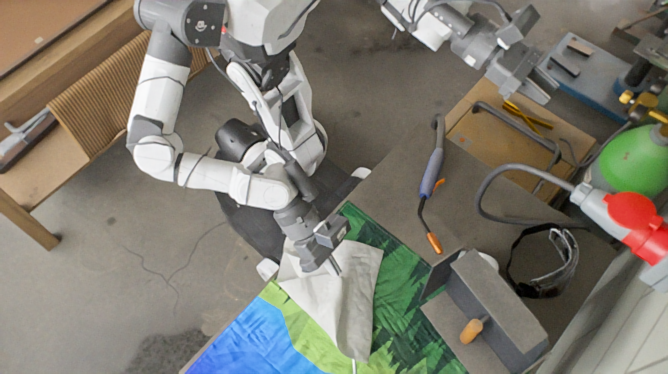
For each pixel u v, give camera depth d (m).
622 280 1.504
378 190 1.494
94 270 2.317
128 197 2.472
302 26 1.388
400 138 2.573
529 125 1.788
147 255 2.341
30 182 2.199
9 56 1.763
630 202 1.026
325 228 1.196
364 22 2.912
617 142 1.481
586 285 1.355
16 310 2.248
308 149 1.780
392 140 2.569
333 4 2.979
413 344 1.302
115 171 2.537
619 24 2.787
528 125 1.794
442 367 1.276
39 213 2.449
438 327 1.314
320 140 1.804
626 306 1.251
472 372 1.264
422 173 1.514
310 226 1.241
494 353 1.282
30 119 1.802
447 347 1.296
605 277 1.799
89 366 2.136
